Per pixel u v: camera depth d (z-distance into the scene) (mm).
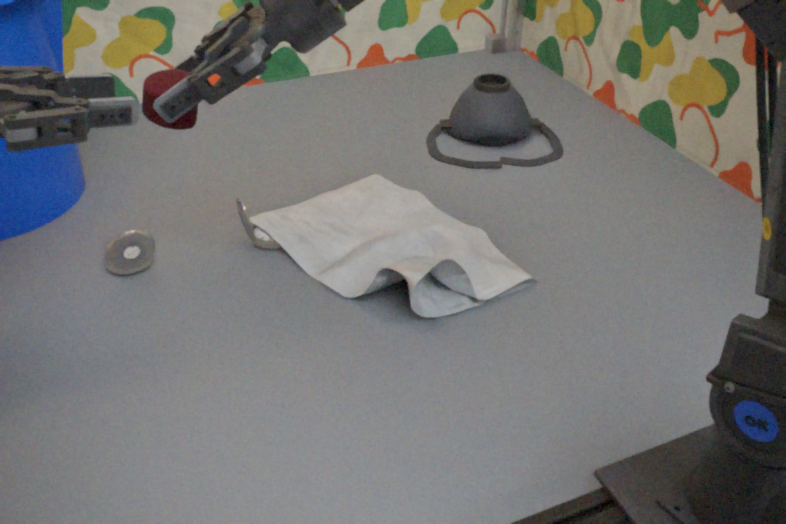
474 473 580
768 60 428
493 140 1004
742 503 460
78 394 646
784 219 376
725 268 798
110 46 1075
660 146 1027
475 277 754
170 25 1093
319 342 702
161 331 714
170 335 709
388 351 692
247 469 582
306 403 639
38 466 583
